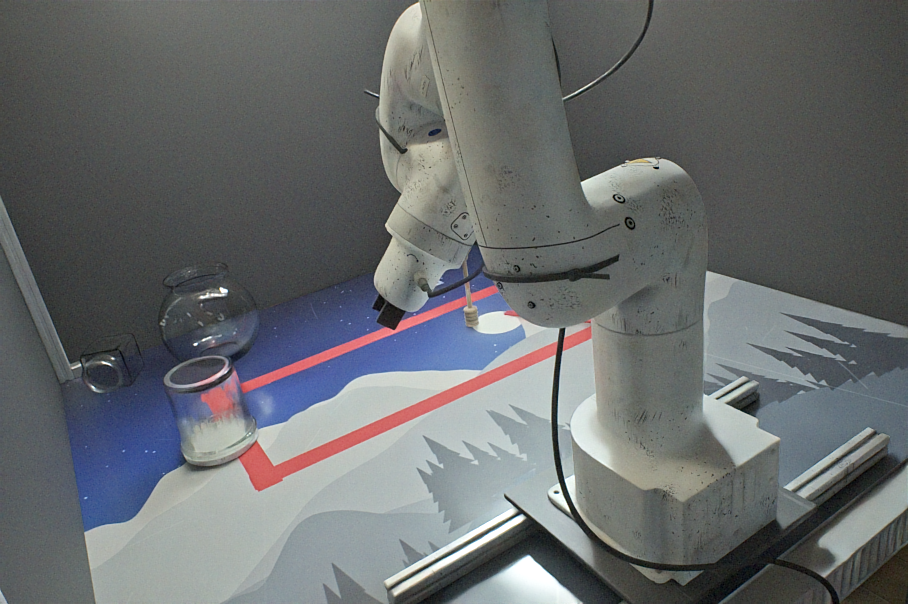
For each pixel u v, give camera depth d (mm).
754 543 507
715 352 814
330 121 1135
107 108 962
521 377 829
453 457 702
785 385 731
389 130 593
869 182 786
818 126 816
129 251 1027
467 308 975
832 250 851
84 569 595
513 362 865
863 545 527
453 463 693
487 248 399
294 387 891
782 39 819
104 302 1028
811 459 619
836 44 768
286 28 1059
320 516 649
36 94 915
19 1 879
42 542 465
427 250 577
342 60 1118
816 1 772
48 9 897
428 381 853
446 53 362
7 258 931
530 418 746
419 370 883
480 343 927
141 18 954
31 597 381
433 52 375
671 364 472
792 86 828
